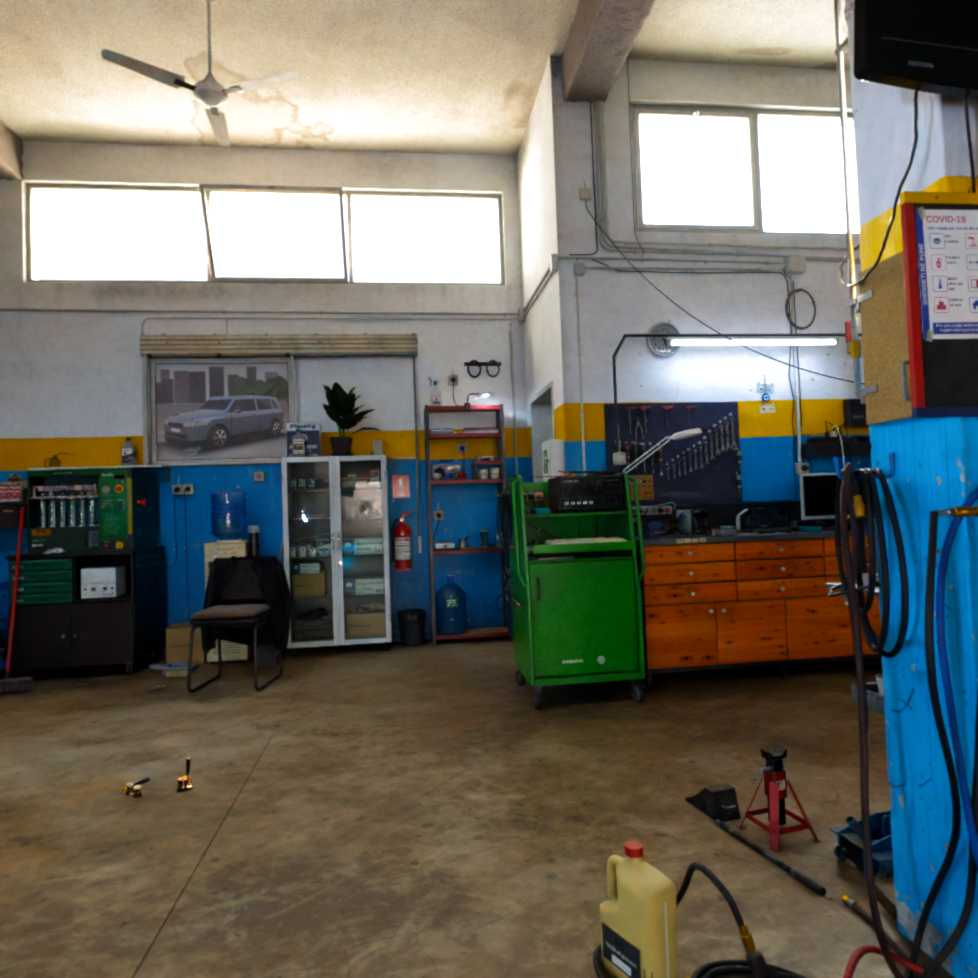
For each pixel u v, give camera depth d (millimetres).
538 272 5519
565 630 3893
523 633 3999
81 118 5463
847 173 1896
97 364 5759
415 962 1720
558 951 1743
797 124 5380
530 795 2692
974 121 1569
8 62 4772
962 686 1549
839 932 1779
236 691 4466
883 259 1758
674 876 2073
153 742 3499
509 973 1667
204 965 1738
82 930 1906
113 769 3138
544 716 3699
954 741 1494
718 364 4976
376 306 6074
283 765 3111
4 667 4915
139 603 5122
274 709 4018
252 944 1816
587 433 4832
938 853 1636
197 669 5161
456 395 6135
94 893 2094
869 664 4580
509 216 6259
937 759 1631
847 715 3533
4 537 5617
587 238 4886
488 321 6197
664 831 2359
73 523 5208
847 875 2045
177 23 4455
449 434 5828
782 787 2296
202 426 5830
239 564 4852
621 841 2299
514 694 4156
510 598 4240
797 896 1946
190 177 5912
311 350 5863
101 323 5775
